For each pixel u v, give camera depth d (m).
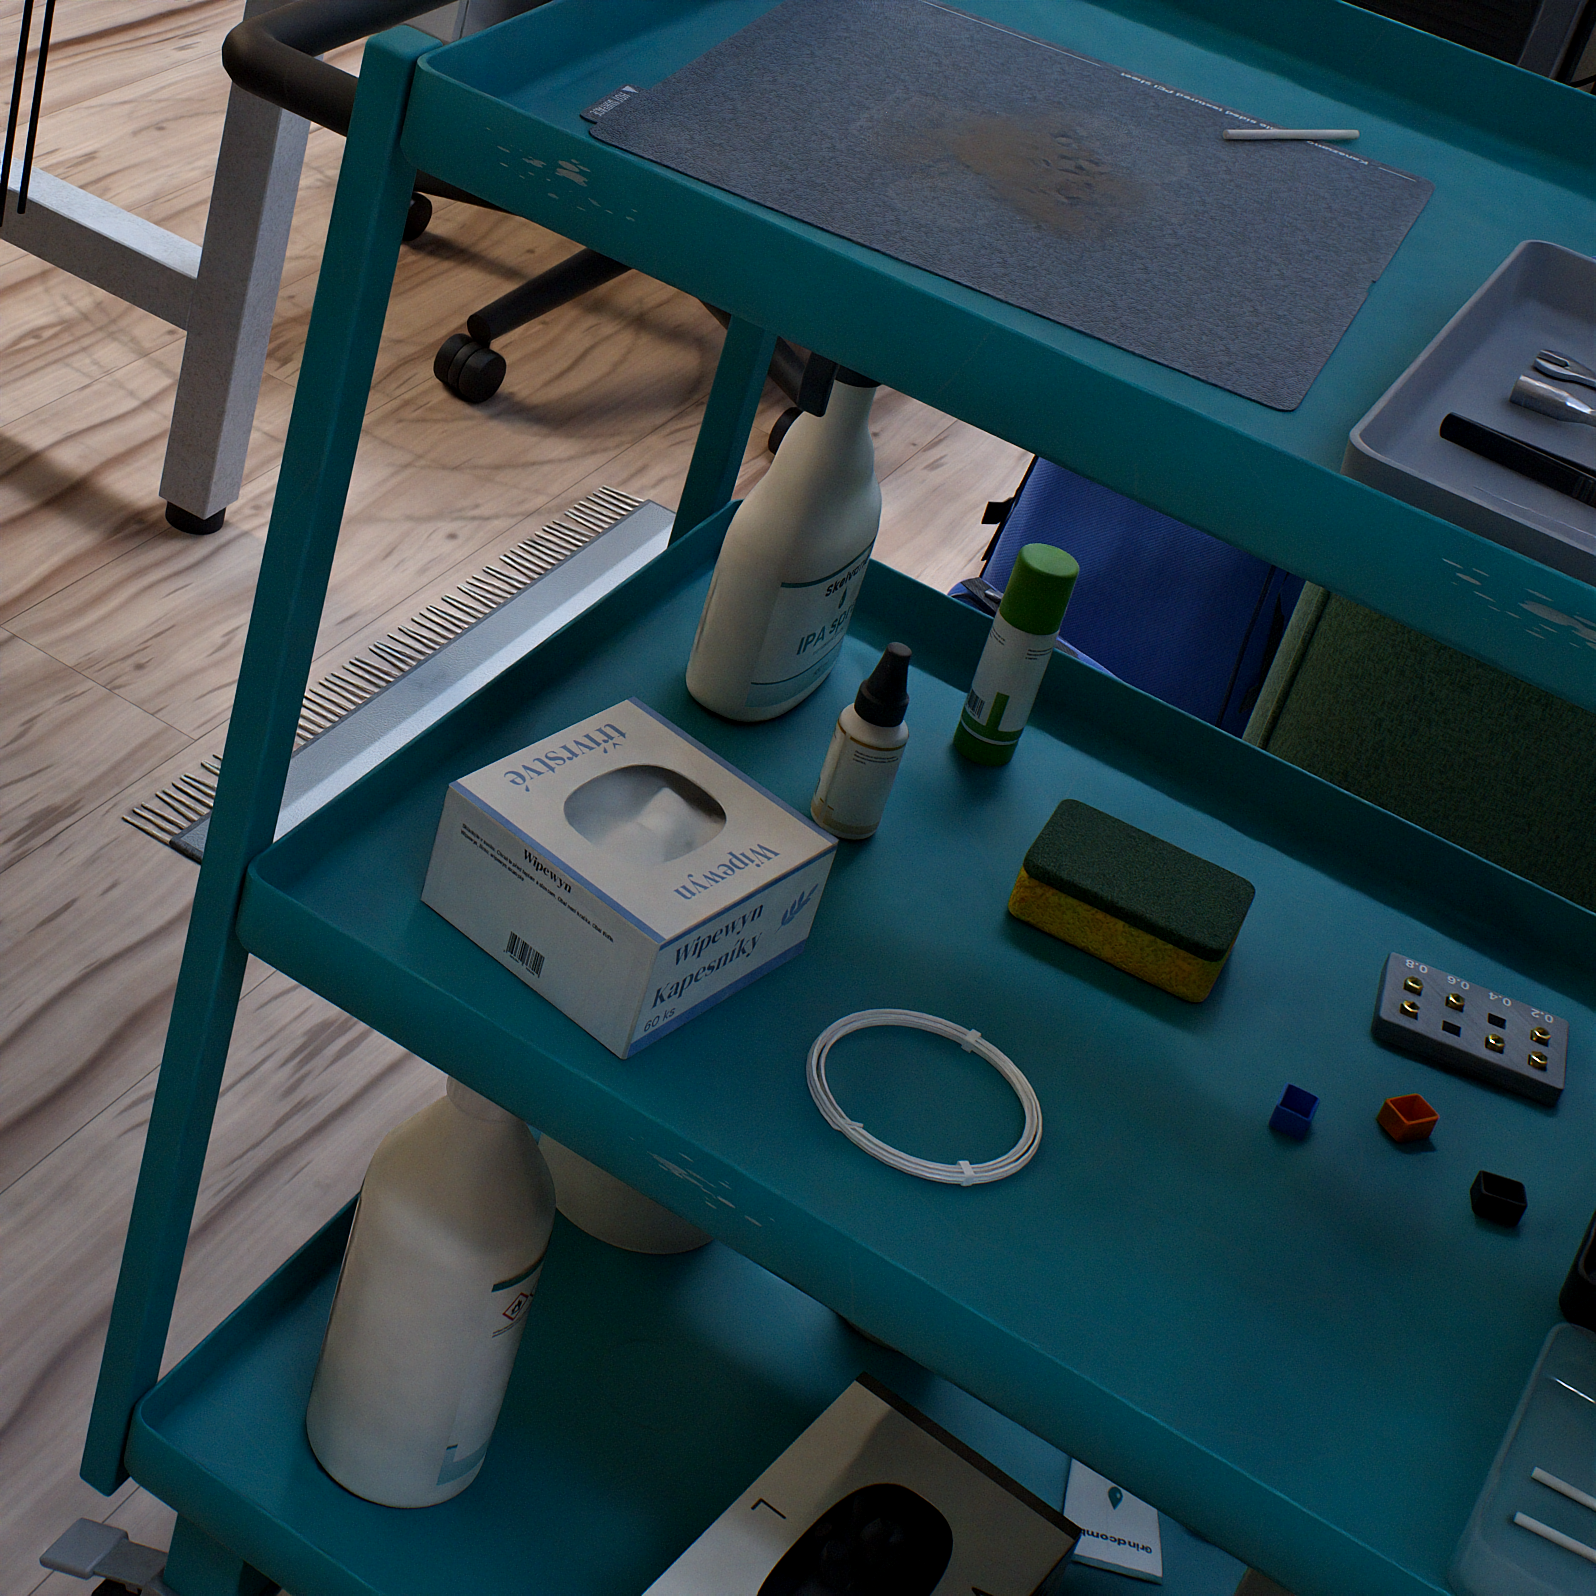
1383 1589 0.989
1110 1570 1.413
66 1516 1.539
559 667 1.401
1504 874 1.364
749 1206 1.090
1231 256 1.092
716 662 1.395
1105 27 1.294
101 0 3.341
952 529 2.653
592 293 2.930
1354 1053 1.278
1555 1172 1.235
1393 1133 1.232
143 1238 1.296
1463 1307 1.151
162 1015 1.888
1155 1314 1.114
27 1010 1.868
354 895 1.239
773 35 1.201
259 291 2.294
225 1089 1.841
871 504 1.402
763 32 1.202
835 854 1.331
